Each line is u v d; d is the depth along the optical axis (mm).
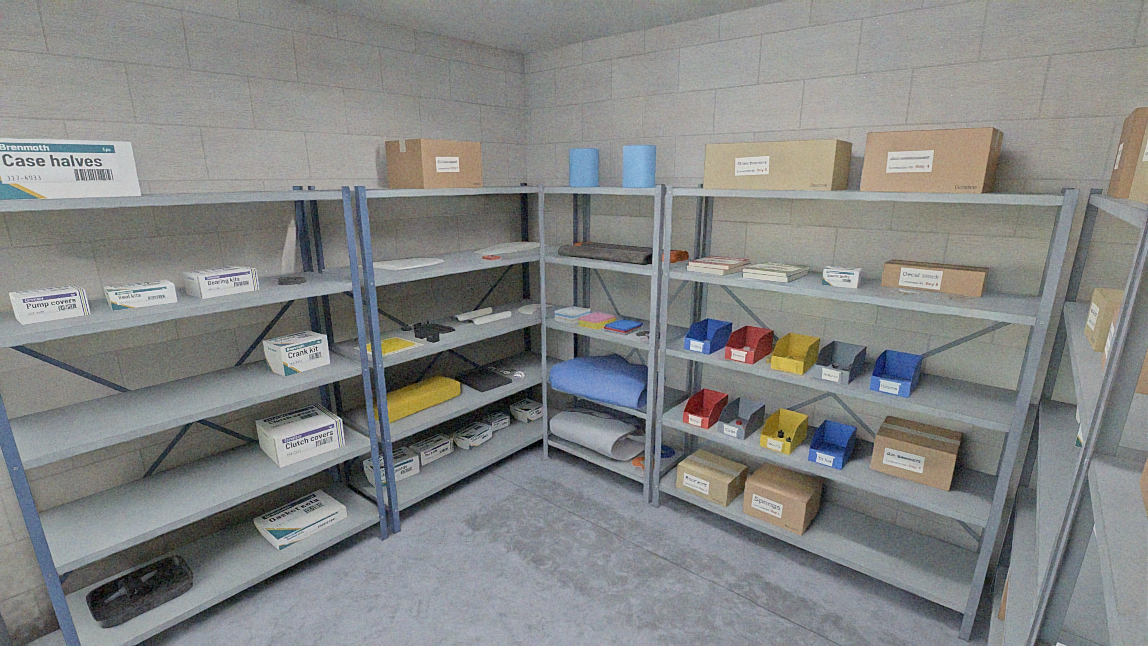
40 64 1893
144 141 2161
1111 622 580
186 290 2194
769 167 2317
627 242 3369
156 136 2188
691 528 2887
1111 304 1400
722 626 2248
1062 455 1702
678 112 2971
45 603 2165
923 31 2199
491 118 3477
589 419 3346
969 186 1885
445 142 2764
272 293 2209
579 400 3548
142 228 2207
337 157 2771
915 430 2392
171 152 2237
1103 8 1852
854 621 2265
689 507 3072
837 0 2373
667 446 3452
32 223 1952
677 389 3327
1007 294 2163
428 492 2973
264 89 2460
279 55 2481
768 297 2862
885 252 2462
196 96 2268
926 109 2249
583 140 3423
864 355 2426
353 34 2720
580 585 2483
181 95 2227
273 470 2405
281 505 2833
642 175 2751
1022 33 2005
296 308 2747
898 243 2420
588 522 2942
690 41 2843
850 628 2230
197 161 2312
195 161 2307
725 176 2442
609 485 3297
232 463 2463
